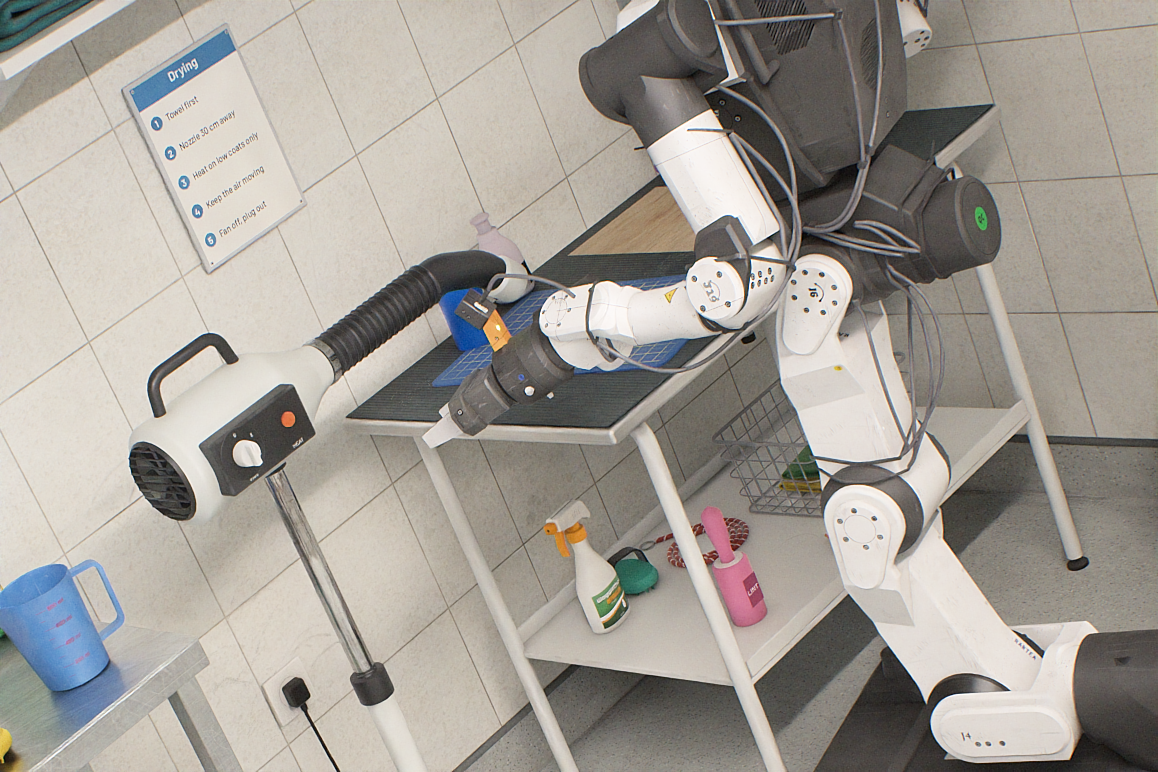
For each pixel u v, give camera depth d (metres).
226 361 3.416
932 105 4.301
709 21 3.000
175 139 3.875
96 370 3.841
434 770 4.356
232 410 3.354
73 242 3.793
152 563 3.940
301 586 4.132
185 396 3.378
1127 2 3.919
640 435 3.660
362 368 4.171
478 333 4.011
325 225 4.094
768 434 4.566
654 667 4.004
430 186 4.228
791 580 4.068
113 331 3.854
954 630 3.516
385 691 3.618
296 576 4.124
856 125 3.099
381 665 3.627
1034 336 4.445
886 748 3.770
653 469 3.683
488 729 4.428
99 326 3.836
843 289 3.241
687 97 2.999
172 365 3.351
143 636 3.426
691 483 4.474
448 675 4.356
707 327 3.104
